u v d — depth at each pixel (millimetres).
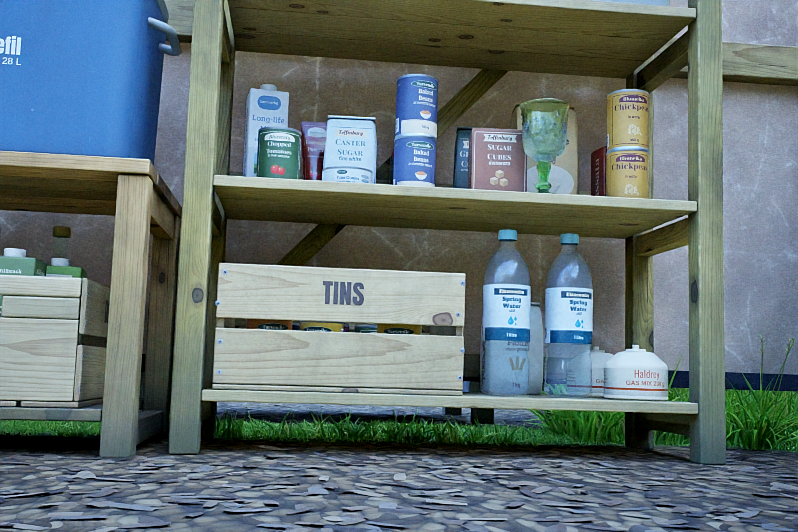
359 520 818
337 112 1870
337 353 1435
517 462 1385
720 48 1557
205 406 1548
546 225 1714
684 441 1910
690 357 1528
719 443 1481
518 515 887
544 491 1065
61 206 1647
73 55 1354
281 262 1760
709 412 1485
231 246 1813
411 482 1121
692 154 1555
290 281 1438
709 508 980
